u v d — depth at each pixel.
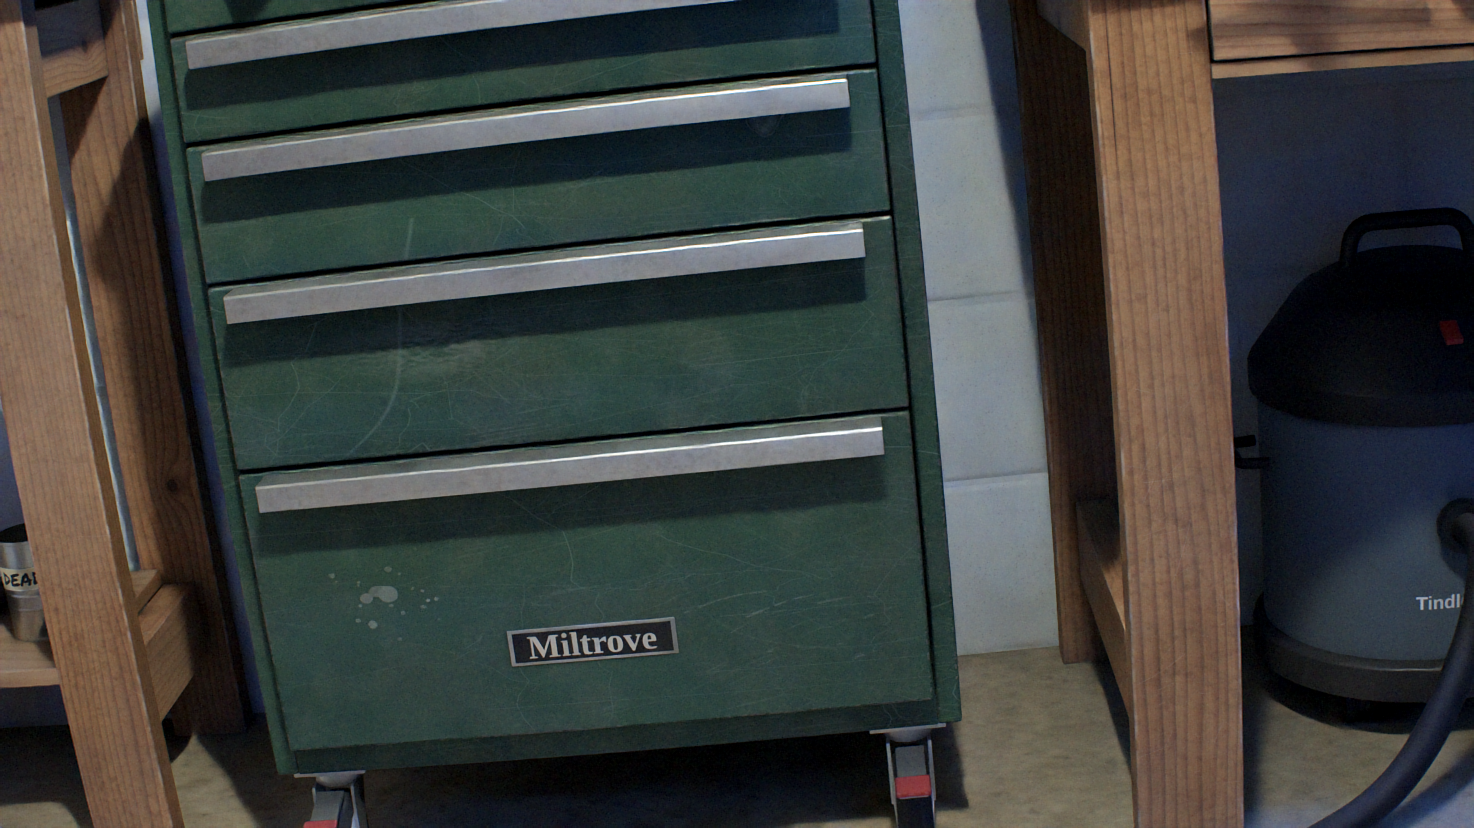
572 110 1.718
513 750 1.932
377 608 1.876
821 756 2.169
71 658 2.044
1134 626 1.642
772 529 1.842
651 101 1.714
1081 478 2.267
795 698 1.884
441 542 1.857
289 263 1.795
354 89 1.753
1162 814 1.685
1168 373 1.588
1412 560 1.963
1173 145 1.541
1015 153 2.232
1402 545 1.962
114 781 2.079
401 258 1.791
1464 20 1.502
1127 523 1.621
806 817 2.035
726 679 1.881
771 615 1.864
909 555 1.844
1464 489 1.934
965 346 2.290
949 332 2.287
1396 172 2.221
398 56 1.745
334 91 1.754
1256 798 1.949
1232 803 1.681
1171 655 1.648
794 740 2.216
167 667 2.212
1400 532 1.959
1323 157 2.219
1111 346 1.601
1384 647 1.998
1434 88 2.194
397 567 1.865
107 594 2.024
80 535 2.009
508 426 1.827
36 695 2.448
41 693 2.449
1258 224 2.242
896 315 1.788
